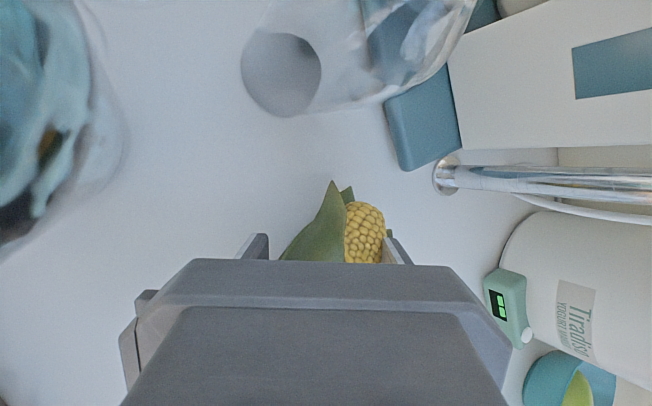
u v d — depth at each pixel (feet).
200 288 0.311
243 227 0.617
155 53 0.518
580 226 0.906
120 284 0.525
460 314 0.309
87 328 0.509
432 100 0.740
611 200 0.554
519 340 0.939
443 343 0.270
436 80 0.740
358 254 0.545
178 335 0.262
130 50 0.501
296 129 0.651
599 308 0.774
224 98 0.577
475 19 0.785
